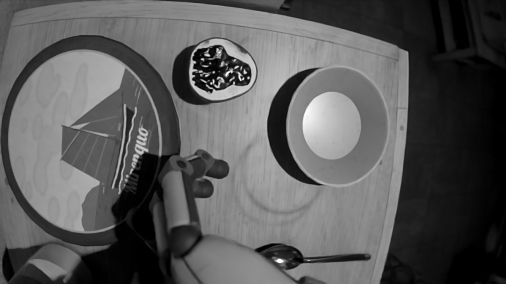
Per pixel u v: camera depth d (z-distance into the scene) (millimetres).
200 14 235
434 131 1430
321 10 1208
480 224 1680
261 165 259
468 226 1624
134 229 142
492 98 1605
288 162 265
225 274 98
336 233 284
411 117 1375
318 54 264
